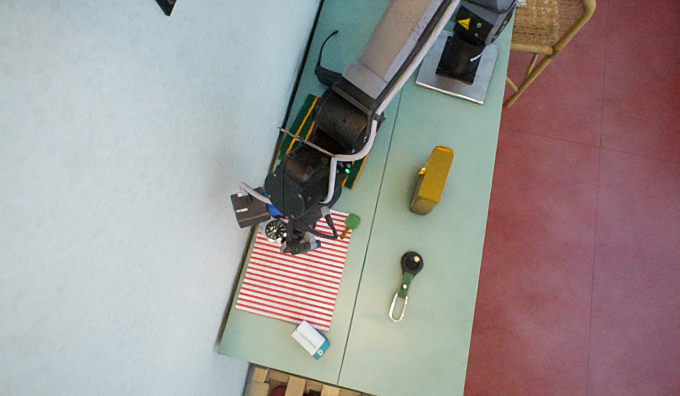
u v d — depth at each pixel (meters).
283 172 0.333
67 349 0.258
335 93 0.327
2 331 0.206
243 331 0.556
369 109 0.306
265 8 0.468
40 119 0.200
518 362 1.306
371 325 0.555
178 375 0.452
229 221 0.507
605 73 1.609
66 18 0.202
